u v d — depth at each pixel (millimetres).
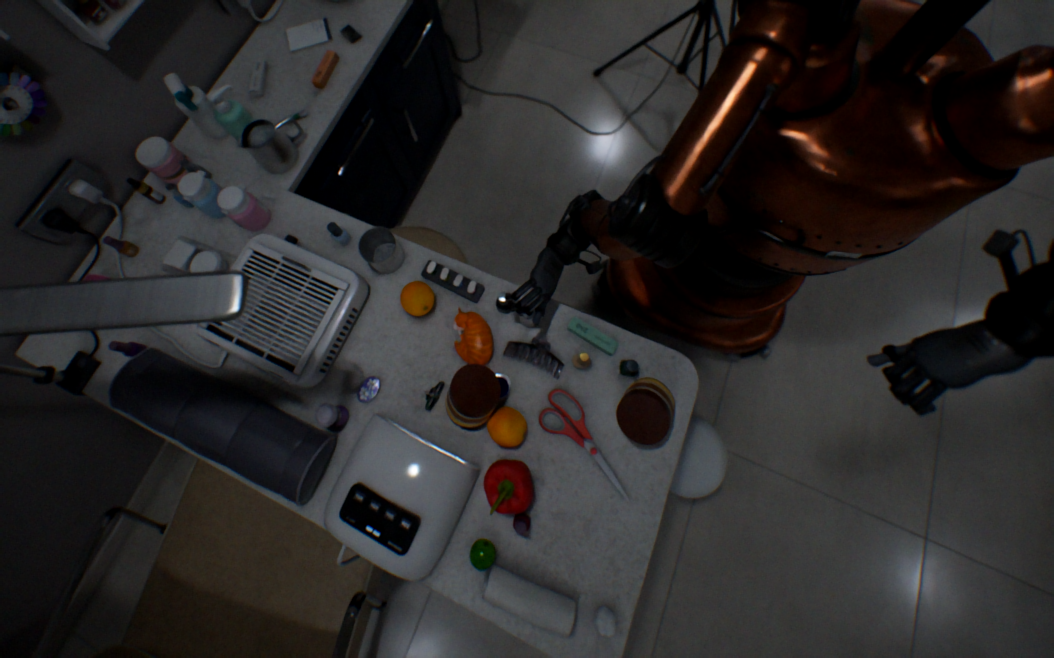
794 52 593
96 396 1024
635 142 2014
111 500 1503
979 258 1763
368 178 1556
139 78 1125
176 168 1163
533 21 2270
